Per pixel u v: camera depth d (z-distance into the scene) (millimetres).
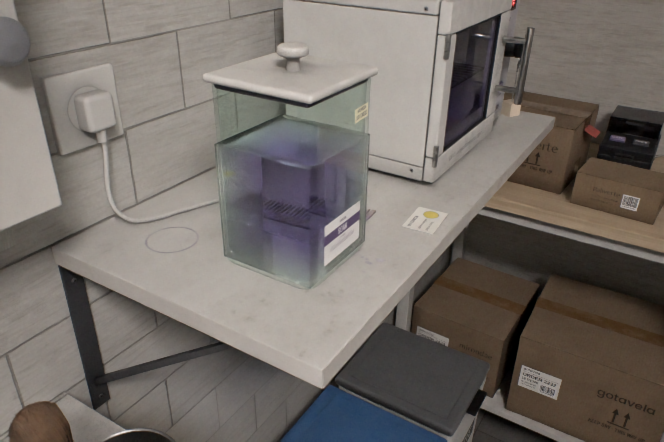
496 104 1014
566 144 1293
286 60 546
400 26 725
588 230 1244
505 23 877
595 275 1807
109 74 648
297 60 542
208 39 775
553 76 1638
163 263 624
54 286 672
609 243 1256
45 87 590
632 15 1481
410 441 1169
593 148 1609
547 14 1583
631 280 1754
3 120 455
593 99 1607
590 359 1412
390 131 793
